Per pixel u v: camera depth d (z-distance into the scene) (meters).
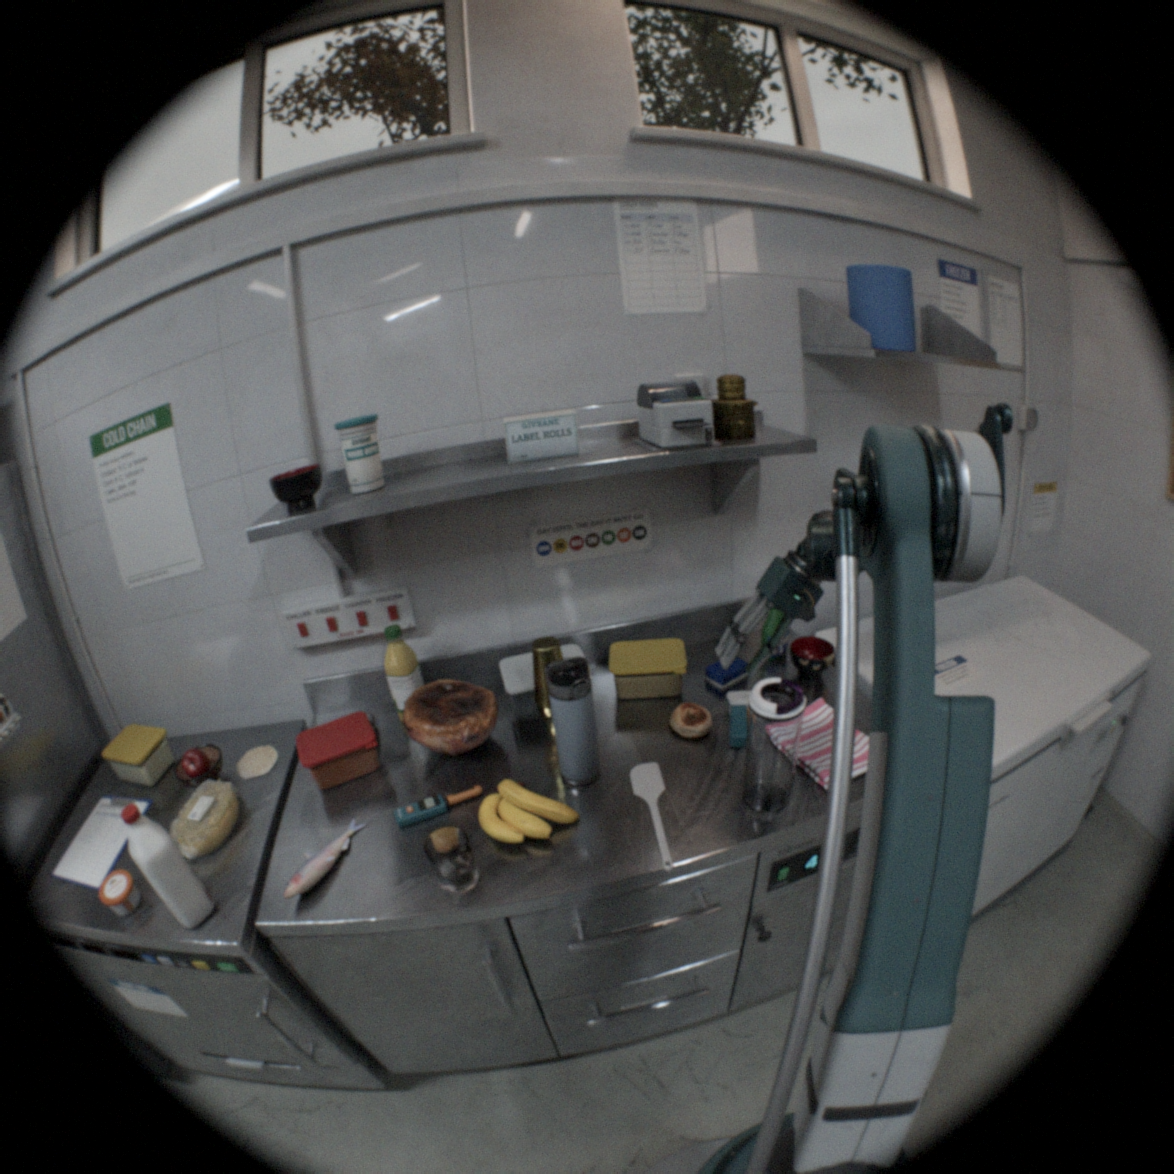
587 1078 1.161
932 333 1.328
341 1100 1.042
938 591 1.717
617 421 1.292
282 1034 0.774
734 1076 1.107
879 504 0.370
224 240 0.914
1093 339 1.354
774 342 1.289
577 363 1.222
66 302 0.820
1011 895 1.367
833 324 1.145
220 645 1.271
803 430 1.394
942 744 0.318
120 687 1.232
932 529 0.353
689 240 1.152
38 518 0.994
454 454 1.229
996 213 1.230
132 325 0.917
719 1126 0.970
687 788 1.044
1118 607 1.507
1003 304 1.348
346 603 1.277
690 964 1.038
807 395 1.359
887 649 0.365
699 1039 1.240
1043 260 1.319
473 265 1.089
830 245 1.209
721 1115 1.001
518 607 1.413
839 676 0.314
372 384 1.141
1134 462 1.313
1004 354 1.418
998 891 1.269
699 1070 1.145
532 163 1.016
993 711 0.314
